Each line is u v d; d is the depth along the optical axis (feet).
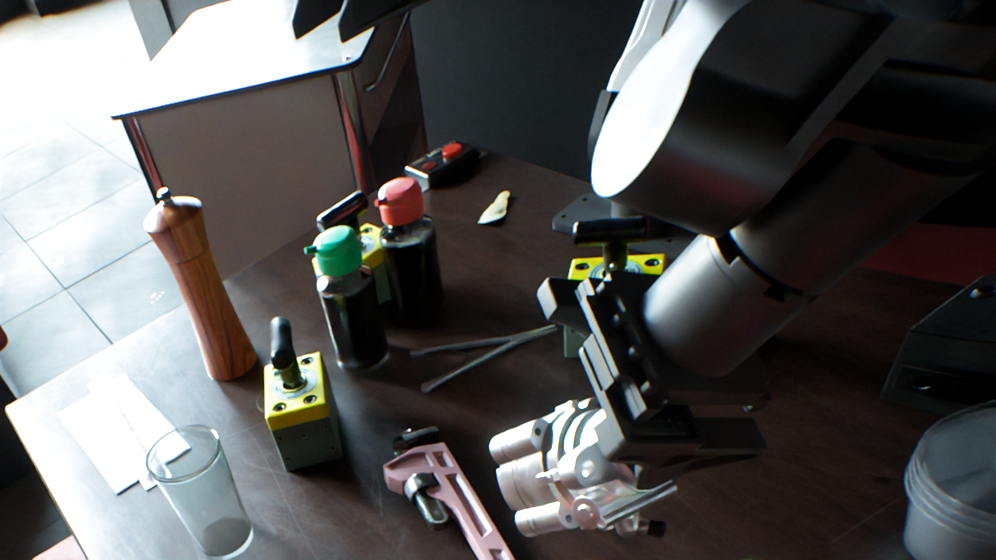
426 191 3.603
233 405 2.979
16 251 10.870
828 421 2.142
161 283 9.068
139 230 10.163
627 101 1.025
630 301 1.267
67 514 2.837
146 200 10.721
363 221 3.593
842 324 2.354
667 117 0.924
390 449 2.572
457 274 3.105
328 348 3.039
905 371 2.020
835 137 0.938
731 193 0.966
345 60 3.713
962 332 1.942
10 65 17.865
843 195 0.977
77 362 8.459
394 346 2.924
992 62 0.881
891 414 2.100
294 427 2.505
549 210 3.209
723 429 1.318
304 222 4.422
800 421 2.169
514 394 2.569
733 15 0.869
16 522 6.959
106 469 2.942
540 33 5.707
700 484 2.130
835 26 0.883
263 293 3.442
